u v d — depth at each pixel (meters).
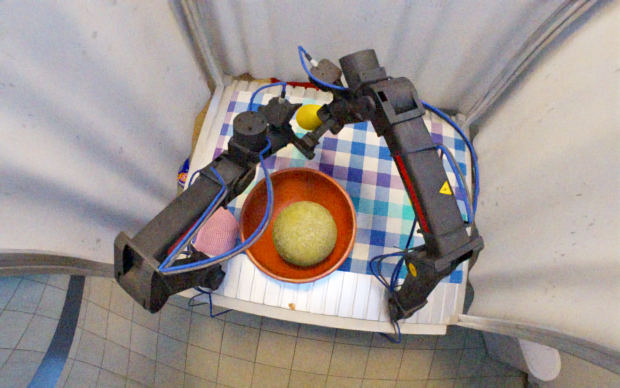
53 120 0.332
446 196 0.376
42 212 0.338
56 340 1.399
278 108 0.543
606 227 0.351
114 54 0.413
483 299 0.704
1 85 0.269
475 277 0.742
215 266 0.655
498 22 0.515
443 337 1.490
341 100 0.514
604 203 0.366
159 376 1.382
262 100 0.918
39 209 0.332
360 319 0.754
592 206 0.384
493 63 0.666
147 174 0.653
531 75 0.574
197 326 1.489
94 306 1.473
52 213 0.357
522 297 0.528
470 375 1.412
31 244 0.321
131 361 1.394
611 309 0.333
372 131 0.895
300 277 0.720
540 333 0.393
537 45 0.500
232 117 0.900
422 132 0.384
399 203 0.837
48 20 0.295
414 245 0.805
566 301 0.397
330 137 0.887
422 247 0.442
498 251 0.687
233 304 0.757
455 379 1.411
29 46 0.289
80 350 1.389
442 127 0.908
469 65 0.691
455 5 0.524
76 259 0.364
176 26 0.599
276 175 0.738
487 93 0.741
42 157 0.316
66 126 0.358
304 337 1.493
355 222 0.705
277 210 0.803
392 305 0.652
